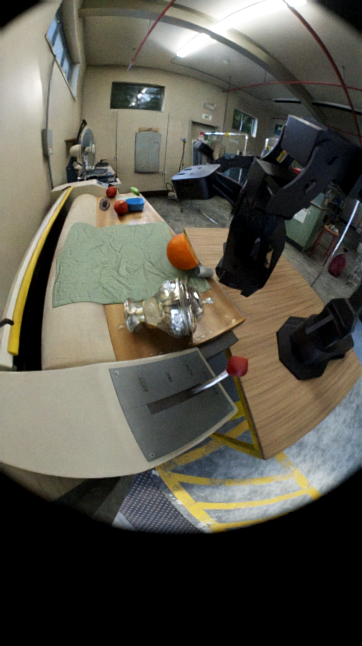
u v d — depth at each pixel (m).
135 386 0.150
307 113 2.368
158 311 0.249
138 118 2.630
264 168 0.102
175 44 1.092
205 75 2.165
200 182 0.143
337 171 0.067
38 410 0.073
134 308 0.263
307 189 0.089
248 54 0.900
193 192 0.159
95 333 0.252
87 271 0.376
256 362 0.294
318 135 0.057
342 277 1.912
